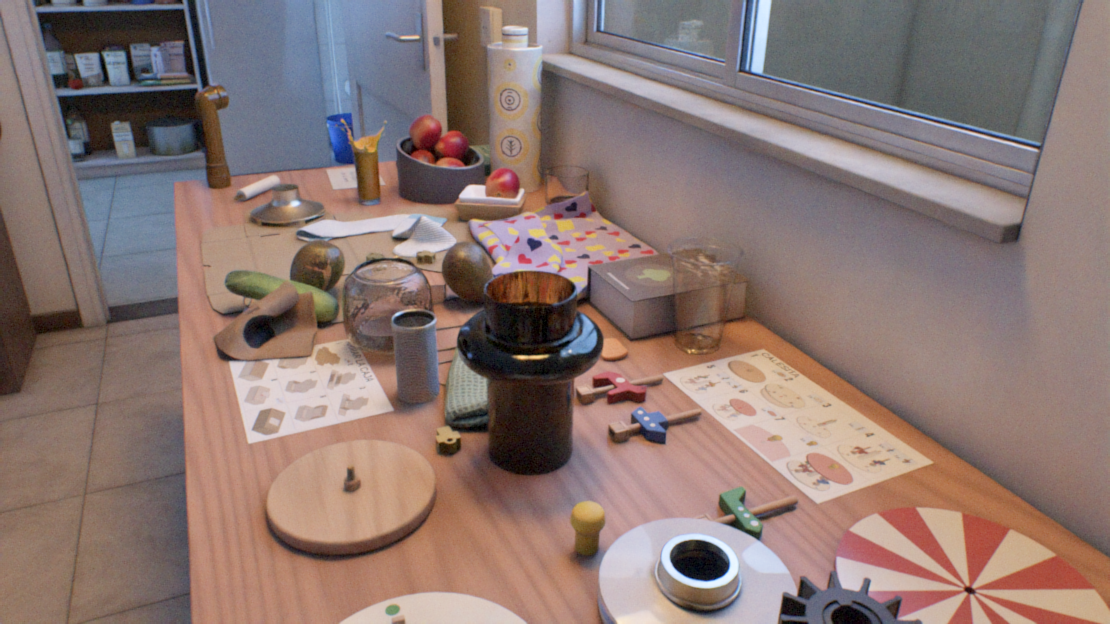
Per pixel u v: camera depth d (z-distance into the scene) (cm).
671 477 82.6
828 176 96.2
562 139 170.6
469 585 68.7
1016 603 66.5
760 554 68.4
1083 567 71.5
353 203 162.9
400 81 221.0
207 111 164.1
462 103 230.5
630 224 148.9
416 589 68.2
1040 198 74.5
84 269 270.6
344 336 110.0
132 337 272.5
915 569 69.9
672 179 132.9
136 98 458.7
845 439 89.1
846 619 56.0
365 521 73.5
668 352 107.0
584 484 81.4
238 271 113.6
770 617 62.1
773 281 112.8
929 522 75.5
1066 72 70.4
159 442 217.6
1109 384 71.3
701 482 81.9
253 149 433.1
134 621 161.7
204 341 108.2
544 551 72.5
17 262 262.9
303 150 443.8
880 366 96.5
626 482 81.7
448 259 115.3
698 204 127.0
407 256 135.8
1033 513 78.1
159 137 447.7
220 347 103.8
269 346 105.2
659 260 120.6
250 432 88.9
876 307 95.6
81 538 183.3
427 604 65.6
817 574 70.4
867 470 84.0
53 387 242.6
